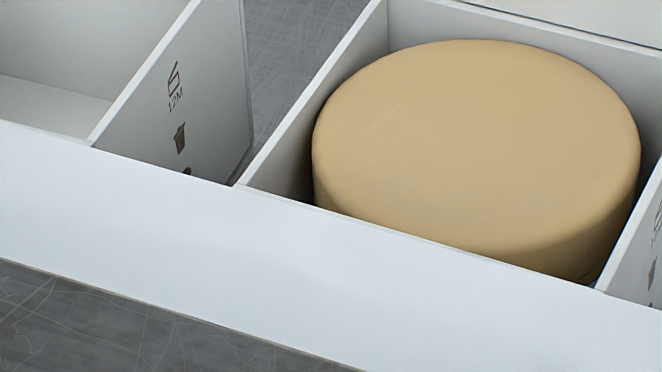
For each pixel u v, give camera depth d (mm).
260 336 279
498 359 274
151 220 298
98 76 409
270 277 288
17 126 334
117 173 307
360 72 346
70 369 254
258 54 428
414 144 331
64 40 406
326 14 438
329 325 280
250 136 403
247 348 256
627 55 345
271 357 254
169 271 290
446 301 283
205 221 298
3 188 305
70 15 400
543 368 272
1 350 257
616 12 342
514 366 273
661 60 342
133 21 394
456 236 313
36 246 295
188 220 298
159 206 301
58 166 309
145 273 290
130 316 261
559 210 317
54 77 415
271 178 331
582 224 315
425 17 360
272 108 414
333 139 332
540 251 313
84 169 308
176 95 359
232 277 288
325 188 325
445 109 338
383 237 293
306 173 346
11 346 258
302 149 341
